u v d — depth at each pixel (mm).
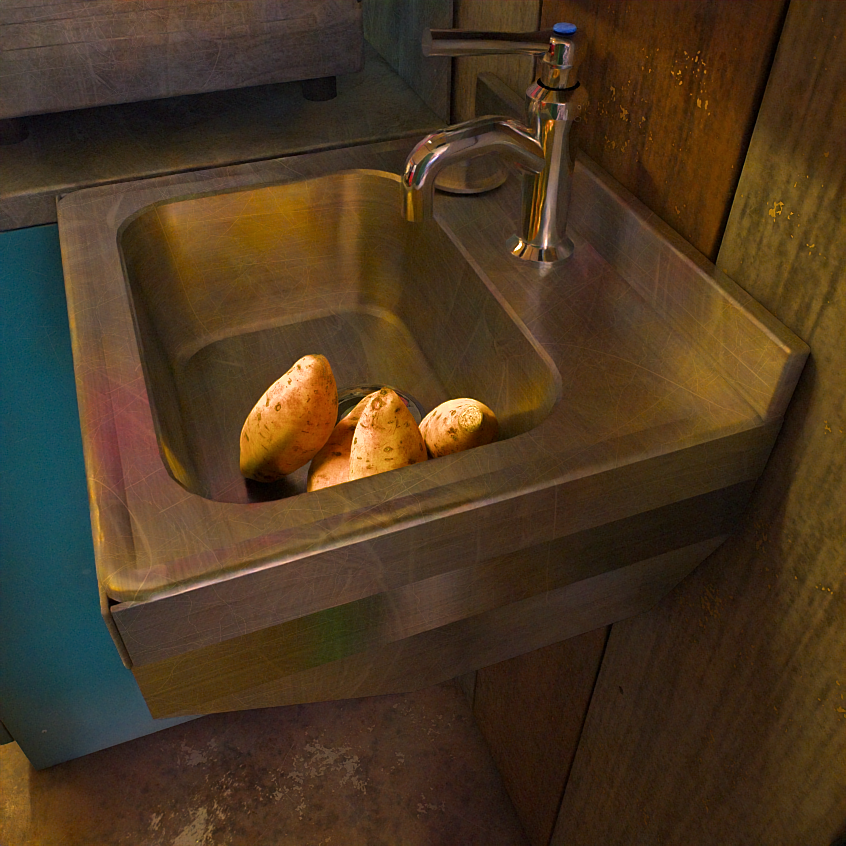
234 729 1295
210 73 766
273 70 784
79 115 814
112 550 381
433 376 664
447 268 607
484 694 1207
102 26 710
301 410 515
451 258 597
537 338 503
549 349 495
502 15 657
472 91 745
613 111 544
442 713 1317
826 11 368
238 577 375
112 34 716
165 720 1279
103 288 538
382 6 893
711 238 481
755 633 531
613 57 530
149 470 420
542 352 496
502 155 507
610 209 545
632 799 783
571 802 952
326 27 776
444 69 773
